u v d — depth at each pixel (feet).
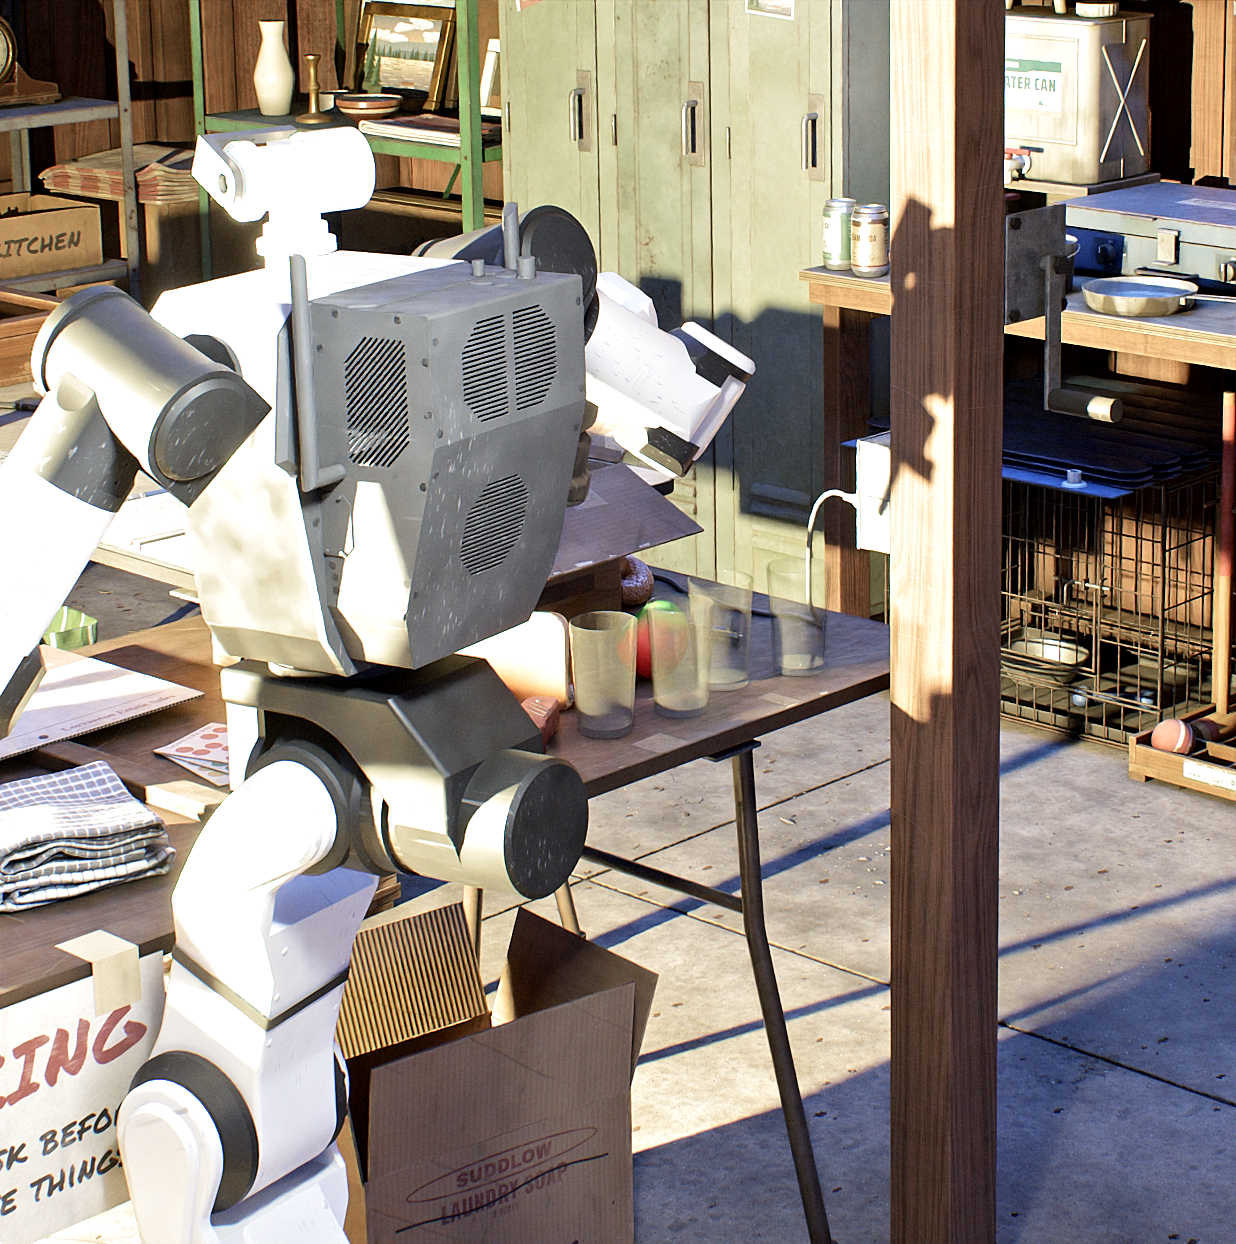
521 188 20.514
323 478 7.625
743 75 18.977
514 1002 12.154
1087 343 16.817
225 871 8.231
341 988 8.701
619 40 19.659
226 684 8.213
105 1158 8.816
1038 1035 13.879
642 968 11.635
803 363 19.033
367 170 8.049
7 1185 8.572
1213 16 18.724
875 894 15.536
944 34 10.364
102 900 9.139
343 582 7.769
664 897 15.529
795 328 19.030
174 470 7.305
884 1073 13.504
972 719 10.941
